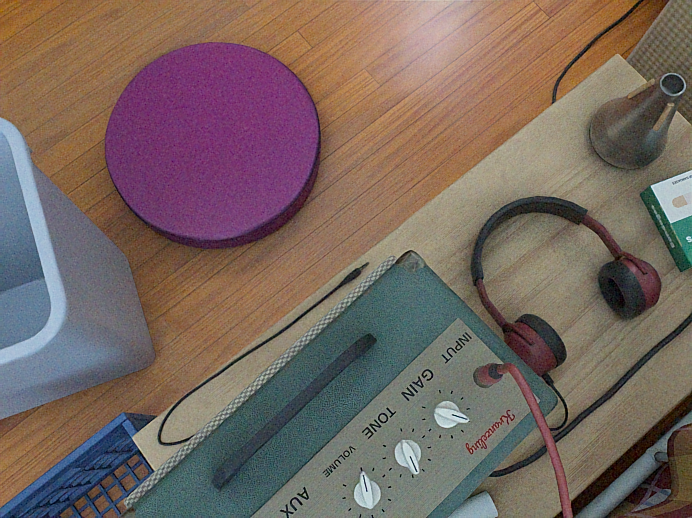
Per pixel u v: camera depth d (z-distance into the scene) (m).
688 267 0.795
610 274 0.761
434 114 1.369
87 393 1.239
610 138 0.816
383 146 1.353
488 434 0.503
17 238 1.112
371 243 1.304
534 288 0.812
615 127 0.803
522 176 0.846
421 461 0.499
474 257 0.785
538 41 1.407
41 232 0.790
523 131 0.861
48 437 1.220
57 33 1.418
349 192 1.330
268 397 0.512
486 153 1.348
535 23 1.418
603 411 0.777
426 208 0.837
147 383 1.243
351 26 1.419
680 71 1.131
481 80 1.387
